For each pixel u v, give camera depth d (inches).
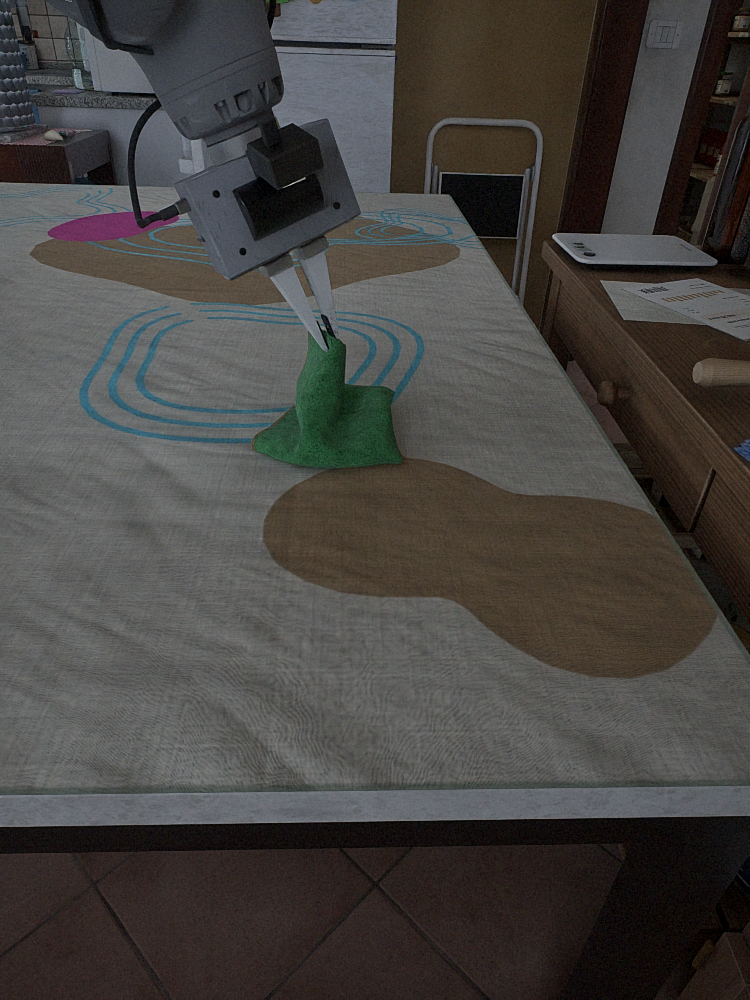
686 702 17.03
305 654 17.95
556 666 17.88
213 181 21.86
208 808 14.94
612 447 27.70
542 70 91.99
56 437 26.97
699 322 33.30
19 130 88.00
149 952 37.80
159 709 16.35
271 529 22.42
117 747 15.46
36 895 40.09
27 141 86.56
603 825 16.61
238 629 18.62
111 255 48.65
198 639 18.27
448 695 16.97
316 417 25.09
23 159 85.17
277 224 22.69
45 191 66.51
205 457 26.06
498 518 23.33
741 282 39.30
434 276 46.84
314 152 19.61
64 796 14.51
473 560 21.41
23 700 16.45
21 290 41.66
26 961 37.26
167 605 19.31
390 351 35.42
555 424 29.22
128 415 28.69
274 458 25.89
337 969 37.40
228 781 14.84
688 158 102.82
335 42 70.84
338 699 16.77
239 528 22.41
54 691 16.70
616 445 66.40
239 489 24.31
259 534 22.17
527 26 89.17
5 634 18.20
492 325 39.14
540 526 23.03
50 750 15.34
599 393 33.54
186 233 54.56
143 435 27.32
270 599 19.65
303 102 71.13
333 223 23.97
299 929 39.01
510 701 16.88
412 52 90.62
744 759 15.71
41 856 41.98
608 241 43.55
